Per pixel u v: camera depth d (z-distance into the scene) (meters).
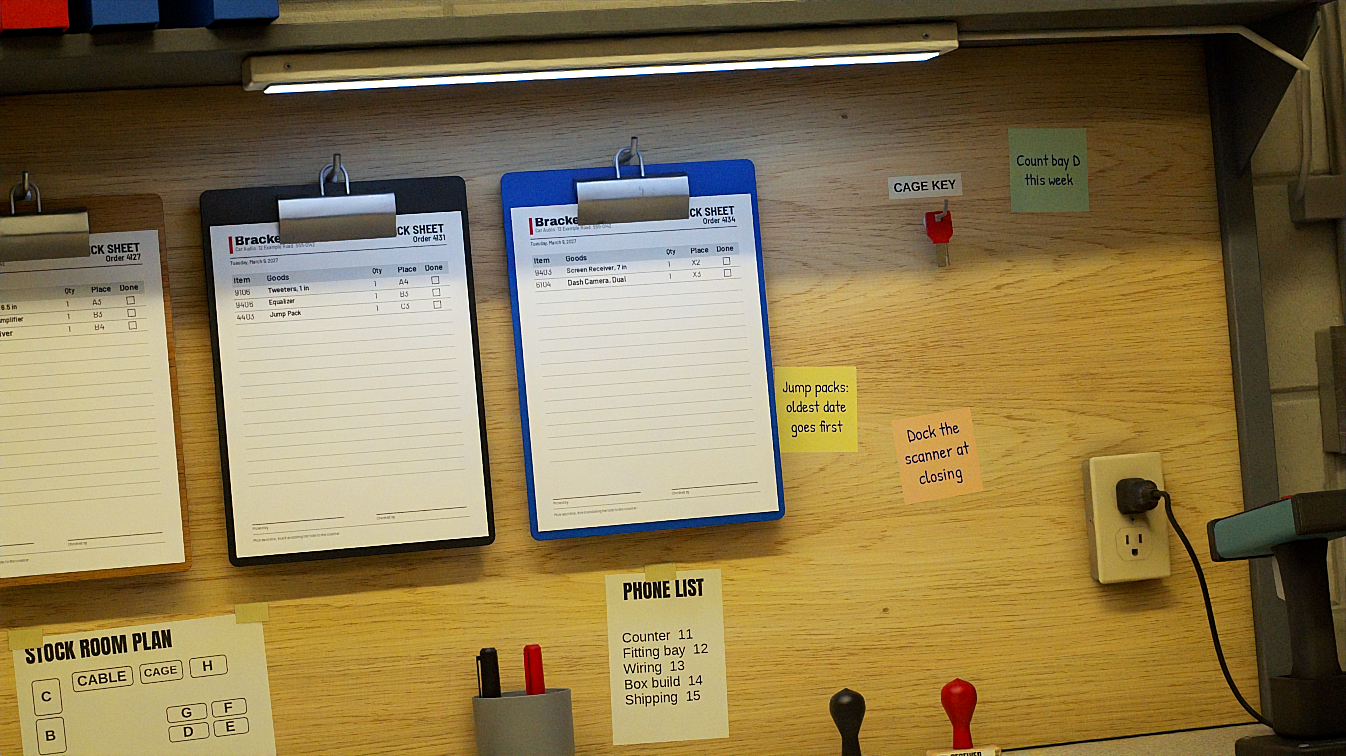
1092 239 3.087
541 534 2.906
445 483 2.886
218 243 2.848
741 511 2.954
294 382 2.857
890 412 3.028
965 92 3.060
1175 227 3.110
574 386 2.922
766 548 2.991
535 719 2.830
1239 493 3.115
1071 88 3.088
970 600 3.040
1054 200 3.078
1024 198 3.071
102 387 2.813
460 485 2.889
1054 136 3.081
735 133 3.000
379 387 2.876
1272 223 3.180
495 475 2.929
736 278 2.967
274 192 2.865
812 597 3.001
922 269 3.042
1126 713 3.076
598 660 2.946
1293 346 3.180
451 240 2.901
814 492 3.005
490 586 2.923
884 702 3.014
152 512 2.816
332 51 2.710
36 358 2.800
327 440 2.861
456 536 2.885
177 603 2.851
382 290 2.883
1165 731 3.085
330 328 2.868
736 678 2.978
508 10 2.991
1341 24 3.208
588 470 2.920
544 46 2.756
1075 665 3.064
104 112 2.852
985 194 3.061
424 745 2.902
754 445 2.961
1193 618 3.097
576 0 3.008
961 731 2.919
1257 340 3.110
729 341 2.961
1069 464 3.071
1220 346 3.116
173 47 2.655
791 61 2.821
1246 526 2.802
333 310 2.870
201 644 2.854
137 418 2.818
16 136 2.832
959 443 3.043
